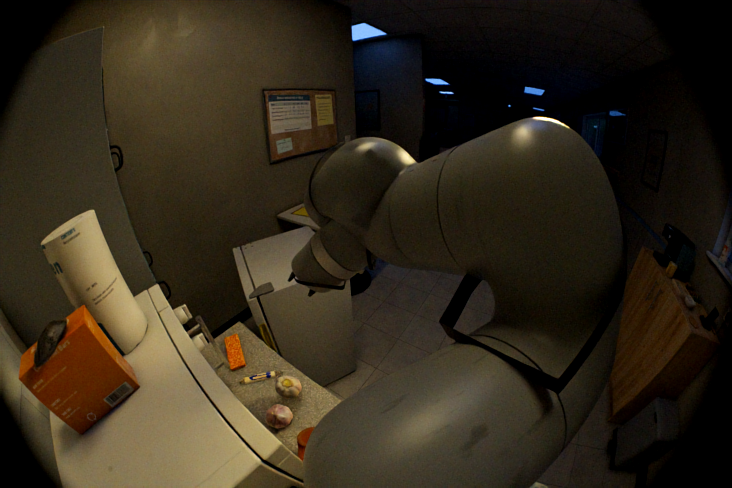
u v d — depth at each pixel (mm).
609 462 487
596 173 56
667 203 885
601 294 56
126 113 766
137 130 860
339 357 1319
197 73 1008
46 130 157
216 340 623
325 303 1078
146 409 191
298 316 1025
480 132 7927
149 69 759
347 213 177
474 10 1431
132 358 254
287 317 995
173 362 265
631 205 1612
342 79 1996
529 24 1337
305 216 1832
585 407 52
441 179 109
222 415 222
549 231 64
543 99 5574
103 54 481
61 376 109
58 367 108
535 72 3006
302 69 1610
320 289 339
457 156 103
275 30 1266
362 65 3078
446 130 6381
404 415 59
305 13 1370
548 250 66
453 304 111
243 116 1390
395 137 3391
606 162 2399
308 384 519
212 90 1138
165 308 368
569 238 60
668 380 395
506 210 75
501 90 6020
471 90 7297
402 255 164
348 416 66
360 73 3167
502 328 87
